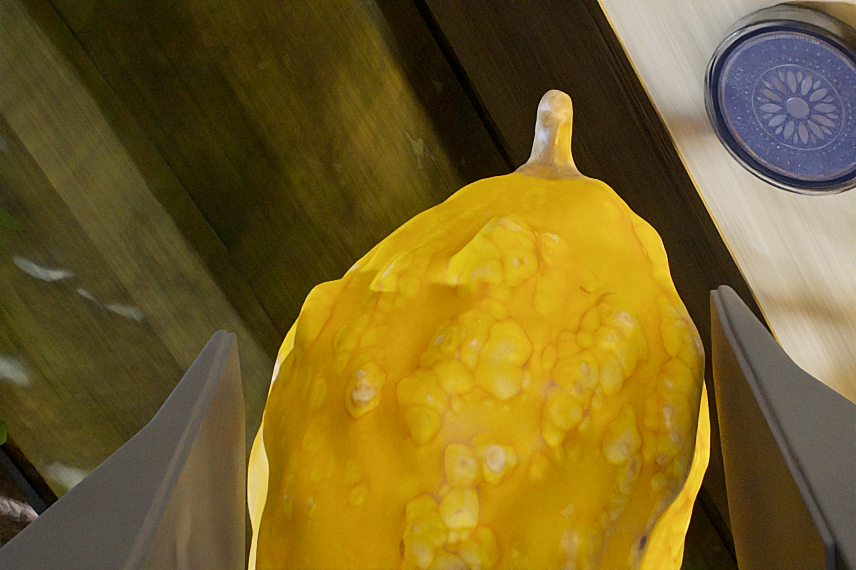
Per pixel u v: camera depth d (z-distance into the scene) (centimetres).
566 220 26.5
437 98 96.4
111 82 80.2
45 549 21.0
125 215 76.9
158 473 22.4
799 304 48.5
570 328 25.0
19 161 75.0
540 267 25.3
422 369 24.6
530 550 24.4
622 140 89.7
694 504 109.6
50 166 74.8
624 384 25.0
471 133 98.2
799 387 22.9
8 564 20.8
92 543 21.0
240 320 80.7
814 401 22.5
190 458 23.0
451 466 24.2
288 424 25.9
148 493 22.0
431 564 24.0
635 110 88.2
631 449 24.8
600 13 85.6
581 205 26.7
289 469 25.4
